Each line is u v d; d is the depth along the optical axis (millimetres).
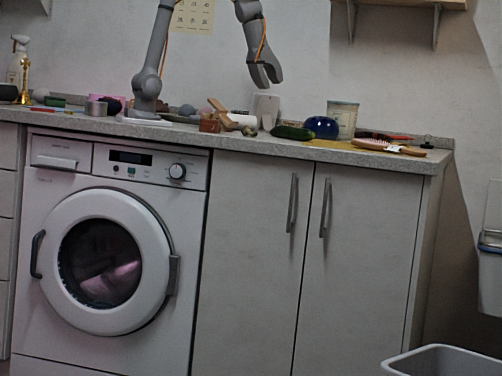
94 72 3230
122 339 2575
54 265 2567
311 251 2355
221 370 2469
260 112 2910
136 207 2475
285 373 2413
